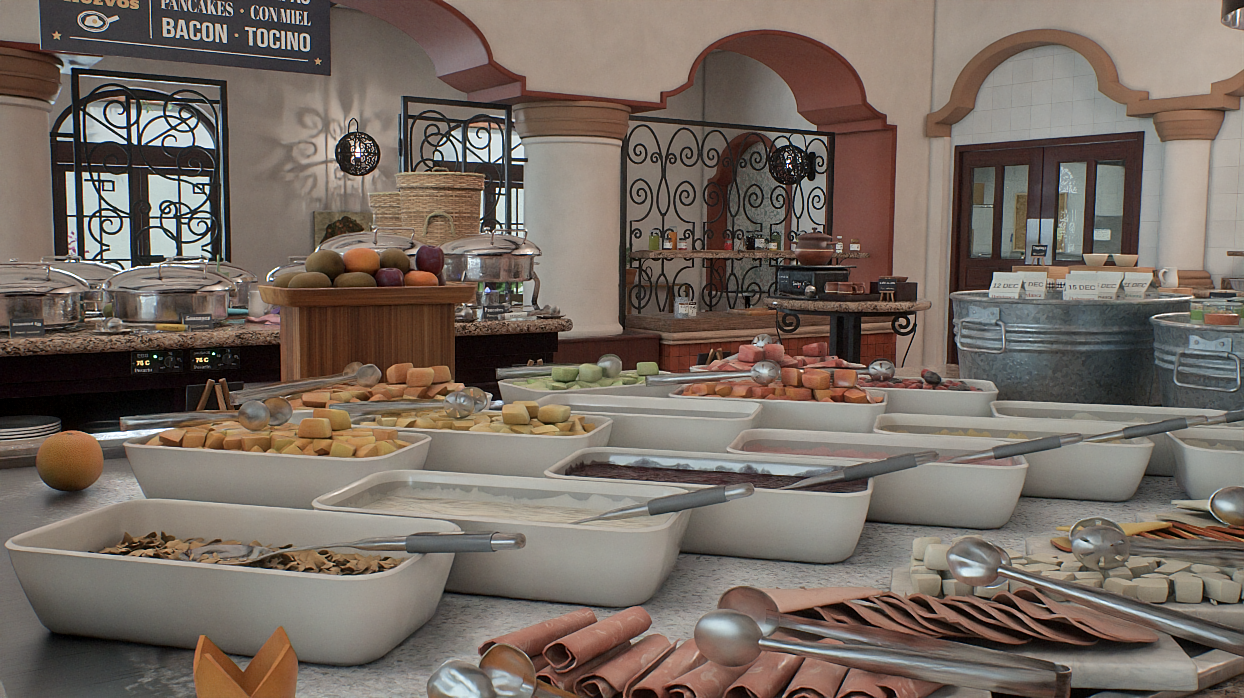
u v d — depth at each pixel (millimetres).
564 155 8425
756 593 732
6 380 3256
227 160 7353
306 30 4309
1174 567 907
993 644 779
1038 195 9724
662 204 12537
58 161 9180
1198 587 861
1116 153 9114
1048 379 2030
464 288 1902
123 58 9308
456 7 7708
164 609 837
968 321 2081
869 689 639
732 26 9073
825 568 1082
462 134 8478
